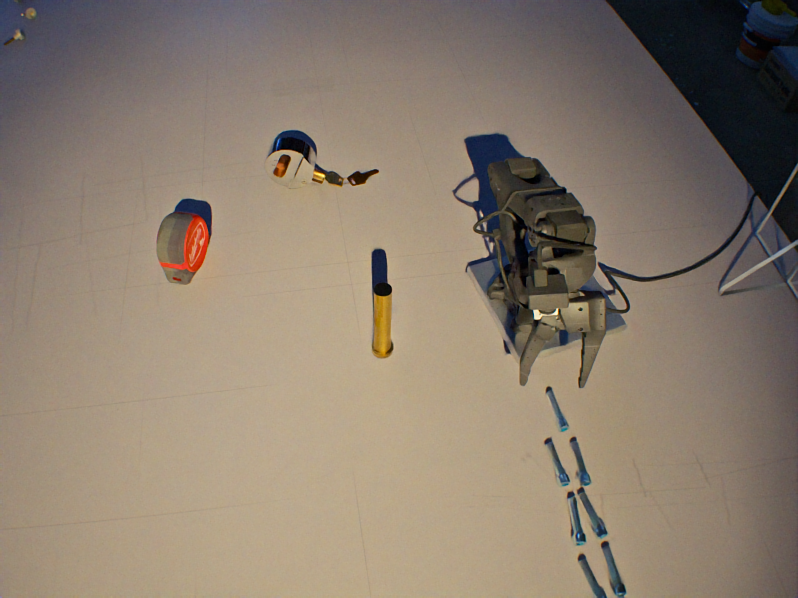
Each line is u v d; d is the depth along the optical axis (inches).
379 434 27.85
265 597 23.48
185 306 32.00
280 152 35.40
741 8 128.64
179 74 45.02
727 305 32.50
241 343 30.68
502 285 31.49
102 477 26.27
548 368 30.04
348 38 48.09
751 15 107.60
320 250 34.44
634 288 33.12
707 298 32.77
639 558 24.48
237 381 29.38
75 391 28.83
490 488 26.37
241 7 51.34
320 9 51.02
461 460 27.14
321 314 31.82
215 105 42.58
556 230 23.85
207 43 47.71
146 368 29.70
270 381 29.41
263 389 29.14
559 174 38.57
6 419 27.78
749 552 24.48
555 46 47.98
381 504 25.90
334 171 38.40
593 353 25.03
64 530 24.74
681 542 24.84
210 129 40.92
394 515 25.62
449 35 48.58
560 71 45.76
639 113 42.81
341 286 32.93
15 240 34.76
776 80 105.10
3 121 41.88
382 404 28.77
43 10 52.18
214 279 33.11
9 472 26.19
